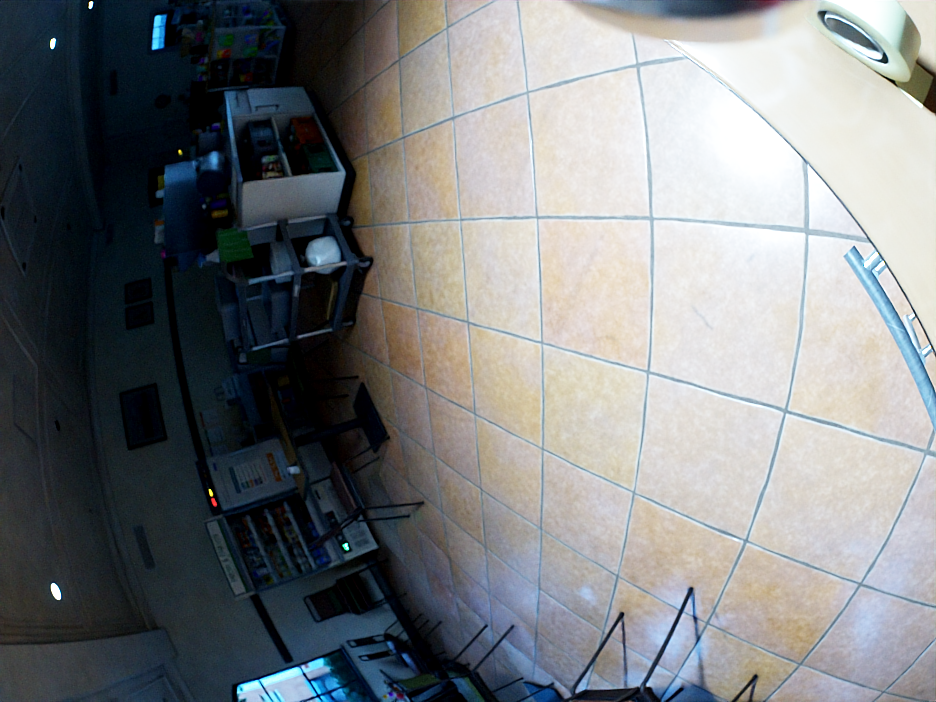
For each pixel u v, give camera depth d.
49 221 3.050
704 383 1.051
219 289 2.289
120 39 4.157
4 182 1.741
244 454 4.101
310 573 3.689
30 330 2.409
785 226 0.776
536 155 1.358
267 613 3.686
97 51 3.947
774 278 0.830
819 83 0.113
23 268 2.300
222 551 3.407
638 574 1.358
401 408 2.723
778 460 0.881
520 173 1.439
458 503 2.398
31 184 2.399
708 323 1.010
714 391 1.030
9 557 1.042
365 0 2.036
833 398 0.737
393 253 2.338
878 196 0.108
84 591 1.900
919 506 0.506
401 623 4.236
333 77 2.601
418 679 2.034
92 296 4.696
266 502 3.938
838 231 0.663
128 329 4.792
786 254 0.790
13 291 2.062
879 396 0.628
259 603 3.714
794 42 0.114
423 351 2.299
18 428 1.813
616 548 1.434
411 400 2.568
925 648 0.333
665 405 1.172
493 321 1.755
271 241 2.595
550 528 1.743
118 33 4.023
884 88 0.087
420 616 3.894
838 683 0.590
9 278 1.988
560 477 1.623
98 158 5.383
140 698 1.649
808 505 0.803
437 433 2.391
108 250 5.225
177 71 5.598
